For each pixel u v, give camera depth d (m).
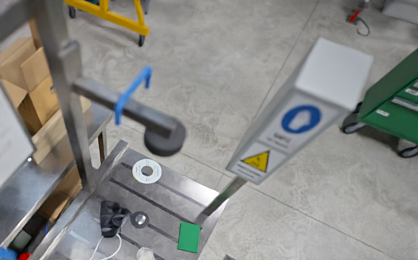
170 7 2.611
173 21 2.526
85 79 0.517
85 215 1.061
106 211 1.052
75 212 1.036
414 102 1.583
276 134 0.538
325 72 0.449
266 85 2.201
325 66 0.455
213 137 1.988
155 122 0.478
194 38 2.430
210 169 1.877
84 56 2.330
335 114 0.442
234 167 0.692
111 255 0.991
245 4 2.635
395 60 2.325
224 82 2.212
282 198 1.789
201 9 2.600
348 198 1.791
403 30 2.486
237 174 0.710
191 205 1.081
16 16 0.381
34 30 0.816
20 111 0.895
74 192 1.465
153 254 0.999
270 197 1.792
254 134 0.570
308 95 0.441
